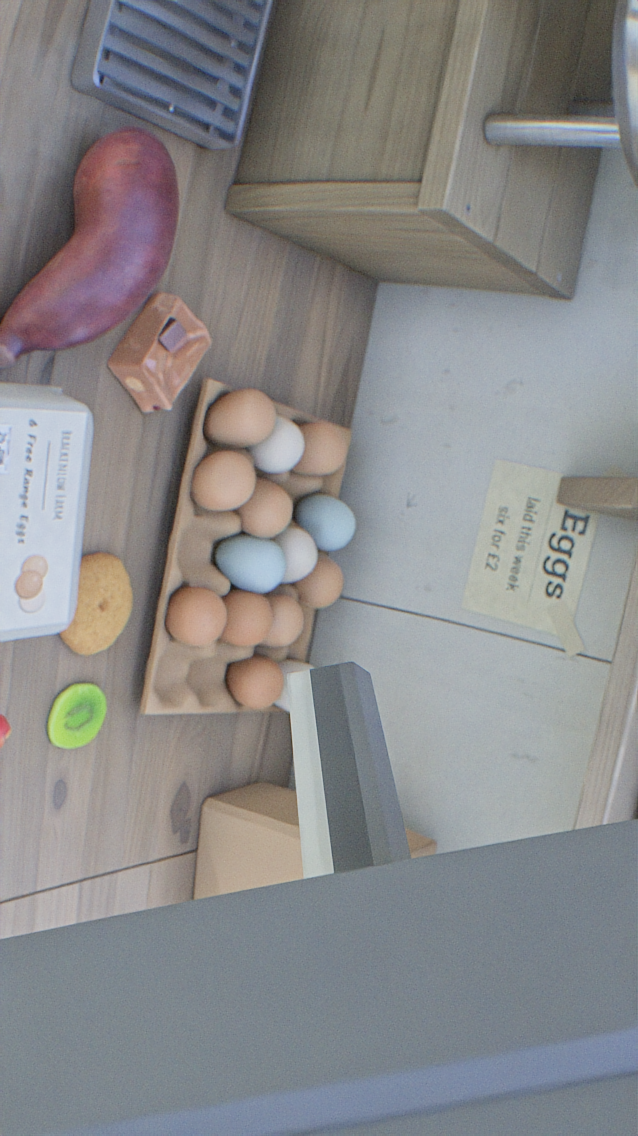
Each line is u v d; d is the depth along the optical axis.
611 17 0.691
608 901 0.090
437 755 0.994
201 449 0.771
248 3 0.604
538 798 0.957
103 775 0.849
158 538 0.801
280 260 0.781
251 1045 0.085
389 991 0.087
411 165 0.639
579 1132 0.079
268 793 1.002
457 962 0.088
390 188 0.645
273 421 0.770
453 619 0.953
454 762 0.988
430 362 0.897
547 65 0.650
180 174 0.659
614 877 0.091
